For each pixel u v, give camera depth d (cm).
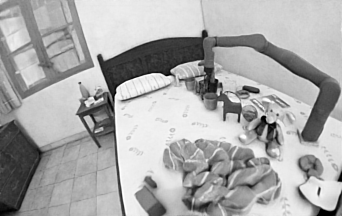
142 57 156.7
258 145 57.2
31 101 129.7
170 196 47.4
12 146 102.2
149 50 155.0
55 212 82.6
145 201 35.3
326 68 53.2
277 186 35.0
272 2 70.5
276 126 49.7
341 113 49.3
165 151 61.1
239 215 31.2
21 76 118.9
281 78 93.2
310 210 25.2
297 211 27.1
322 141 43.3
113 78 156.6
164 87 142.2
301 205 27.9
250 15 96.3
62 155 151.9
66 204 90.6
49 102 141.1
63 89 142.4
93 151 151.2
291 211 28.1
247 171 37.0
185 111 97.6
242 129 69.3
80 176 119.4
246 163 46.7
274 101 81.8
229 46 68.1
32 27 96.2
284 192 34.7
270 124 51.7
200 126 80.1
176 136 77.8
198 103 102.3
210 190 37.2
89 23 121.6
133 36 146.4
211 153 52.6
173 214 40.6
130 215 42.7
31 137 147.4
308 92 71.7
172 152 58.6
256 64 115.4
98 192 102.0
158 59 165.4
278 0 65.2
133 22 138.5
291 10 60.3
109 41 139.4
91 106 132.9
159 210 37.4
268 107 53.7
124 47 148.9
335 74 48.4
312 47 57.9
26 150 123.5
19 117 129.1
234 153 51.1
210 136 71.1
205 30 164.2
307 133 45.9
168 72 178.2
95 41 133.5
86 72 145.4
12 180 85.5
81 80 147.1
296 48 70.1
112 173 119.6
